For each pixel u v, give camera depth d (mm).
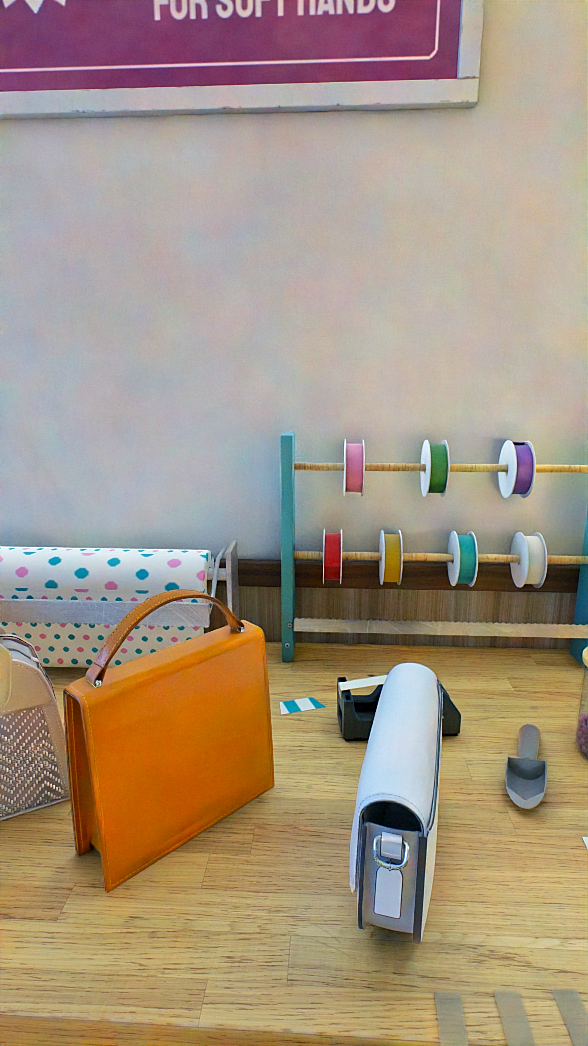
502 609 978
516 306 866
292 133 827
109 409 938
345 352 896
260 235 862
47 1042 426
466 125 813
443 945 473
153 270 883
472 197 834
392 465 874
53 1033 424
